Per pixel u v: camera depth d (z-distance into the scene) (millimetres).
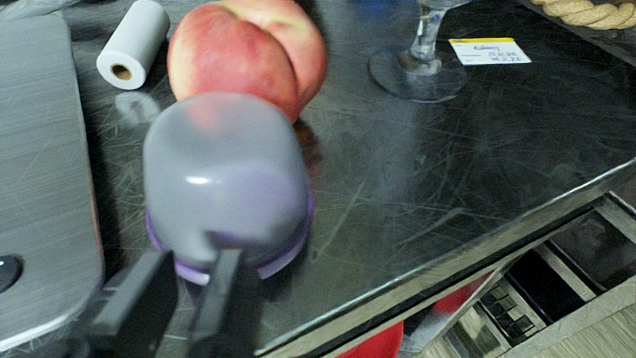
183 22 188
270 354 161
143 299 92
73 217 169
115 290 98
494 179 224
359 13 357
